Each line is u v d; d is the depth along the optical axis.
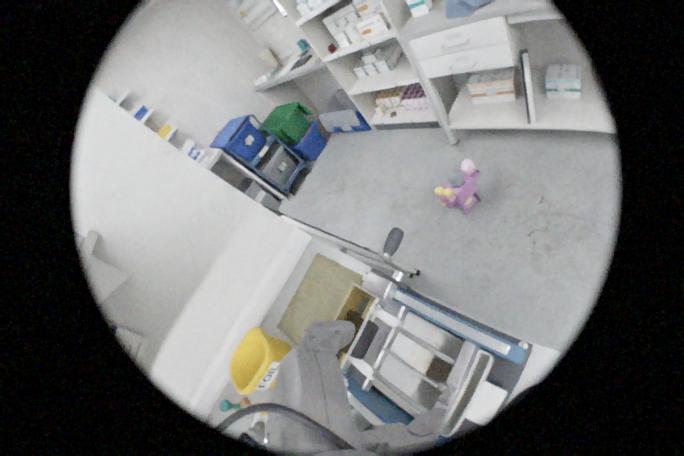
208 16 2.343
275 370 0.476
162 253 0.499
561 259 1.010
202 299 0.570
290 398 0.112
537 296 0.994
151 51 2.054
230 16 2.495
